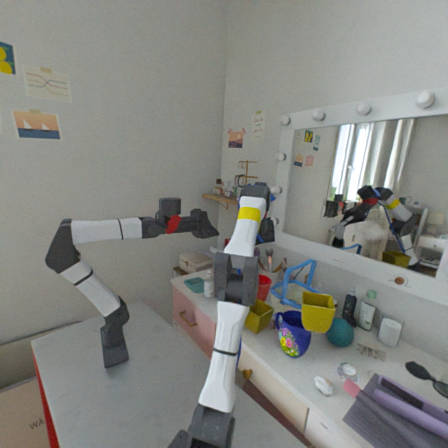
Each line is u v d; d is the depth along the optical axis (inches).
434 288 28.77
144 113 46.44
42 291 42.35
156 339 32.30
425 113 27.59
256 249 48.71
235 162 57.00
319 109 35.67
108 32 39.80
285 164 43.69
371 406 20.86
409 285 30.74
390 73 31.18
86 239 25.33
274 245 50.33
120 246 49.47
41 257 41.08
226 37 53.96
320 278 42.68
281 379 25.75
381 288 34.99
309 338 27.33
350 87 35.17
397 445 19.68
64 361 27.81
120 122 44.10
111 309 28.44
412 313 32.31
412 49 29.18
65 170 40.40
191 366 28.30
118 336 29.98
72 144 40.19
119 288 51.45
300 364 27.54
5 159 35.37
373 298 33.23
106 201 45.70
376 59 32.22
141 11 42.15
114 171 45.38
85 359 28.28
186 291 42.03
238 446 20.41
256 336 31.73
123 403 23.41
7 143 35.11
